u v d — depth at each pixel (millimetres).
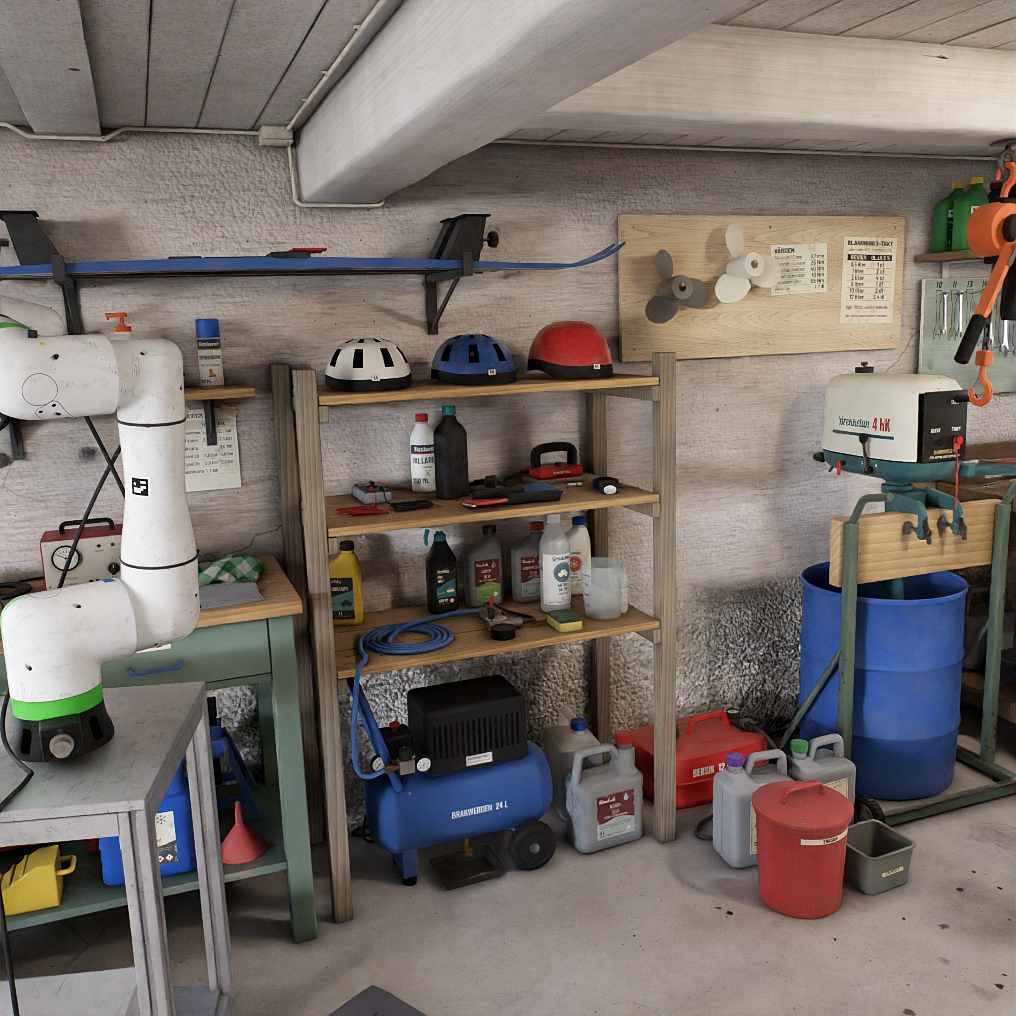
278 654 2158
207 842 1864
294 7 1481
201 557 2538
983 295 2001
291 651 2168
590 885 2487
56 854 2130
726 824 2541
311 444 2149
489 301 2705
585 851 2622
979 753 3147
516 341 2751
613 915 2358
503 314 2725
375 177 2077
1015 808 2796
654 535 2541
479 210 2651
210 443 2491
